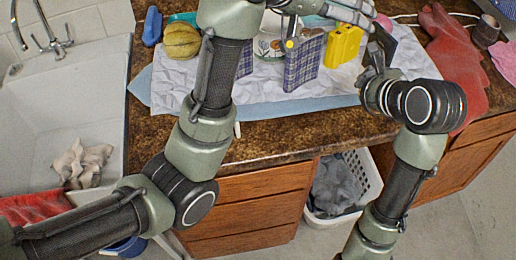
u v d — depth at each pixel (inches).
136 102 34.29
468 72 32.65
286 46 17.65
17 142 41.99
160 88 29.30
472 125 35.46
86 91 45.16
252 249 53.77
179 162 18.25
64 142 48.08
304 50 25.67
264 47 29.72
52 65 41.27
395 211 18.15
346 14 17.14
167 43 29.05
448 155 40.97
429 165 15.90
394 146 17.23
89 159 43.14
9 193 37.06
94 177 43.94
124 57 42.24
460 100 14.76
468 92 31.73
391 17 42.84
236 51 15.38
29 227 12.37
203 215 20.45
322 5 16.73
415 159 15.95
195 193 18.22
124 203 15.87
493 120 36.19
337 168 61.39
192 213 18.93
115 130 49.39
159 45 33.17
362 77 22.57
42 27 39.73
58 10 38.60
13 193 38.08
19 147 42.33
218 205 37.04
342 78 29.73
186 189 18.19
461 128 31.65
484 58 38.77
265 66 30.72
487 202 54.03
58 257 12.44
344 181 58.74
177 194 18.10
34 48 41.98
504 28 43.26
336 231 61.46
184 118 17.39
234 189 34.15
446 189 55.96
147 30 37.54
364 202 60.87
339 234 61.05
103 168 45.34
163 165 19.17
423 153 15.64
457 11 45.73
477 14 45.85
